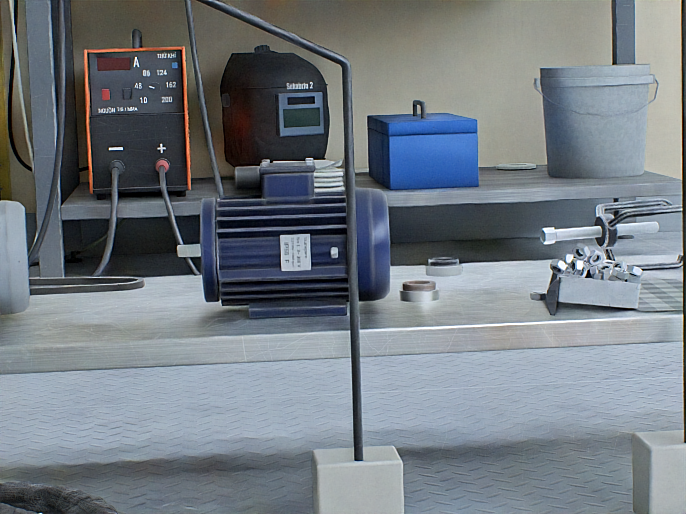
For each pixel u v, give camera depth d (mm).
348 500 1701
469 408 2346
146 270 3966
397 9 4280
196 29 4239
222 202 1843
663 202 2147
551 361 2673
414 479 1970
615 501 1848
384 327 1742
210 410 2387
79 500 1575
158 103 3660
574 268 1828
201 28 4240
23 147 4235
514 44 4320
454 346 1743
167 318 1847
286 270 1832
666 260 2199
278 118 3867
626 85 3775
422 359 2725
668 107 4379
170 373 2674
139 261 4144
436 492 1909
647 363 2631
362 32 4279
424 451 2105
